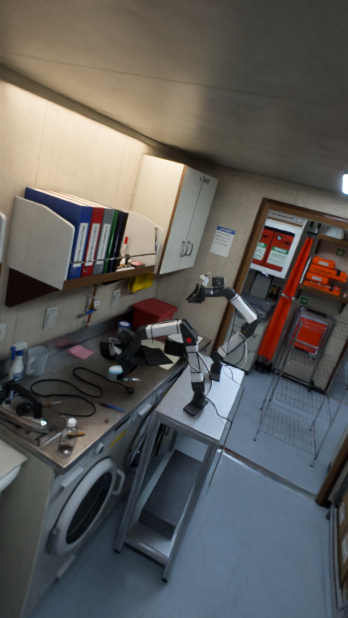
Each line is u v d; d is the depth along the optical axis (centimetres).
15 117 132.8
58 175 161.7
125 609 178.8
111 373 199.4
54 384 177.7
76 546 189.7
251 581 207.5
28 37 82.1
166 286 300.4
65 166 163.5
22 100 132.8
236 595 198.4
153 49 66.9
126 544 208.0
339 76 56.6
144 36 61.9
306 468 313.8
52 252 141.9
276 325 449.0
